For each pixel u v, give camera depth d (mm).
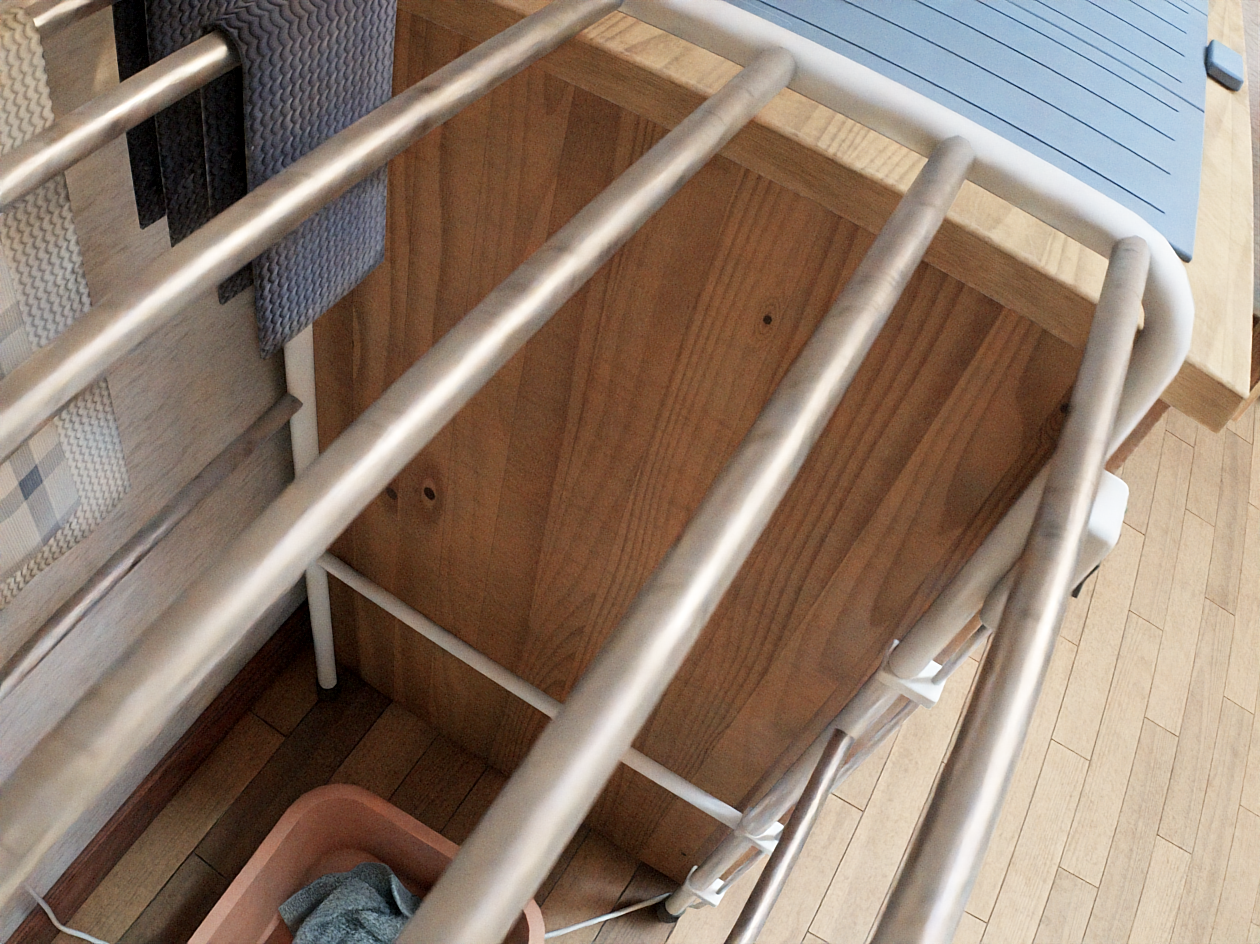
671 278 546
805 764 708
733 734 819
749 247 506
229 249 262
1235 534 1605
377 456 229
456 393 247
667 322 568
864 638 656
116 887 961
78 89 483
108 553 736
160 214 470
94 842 917
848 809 1182
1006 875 1158
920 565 587
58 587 693
